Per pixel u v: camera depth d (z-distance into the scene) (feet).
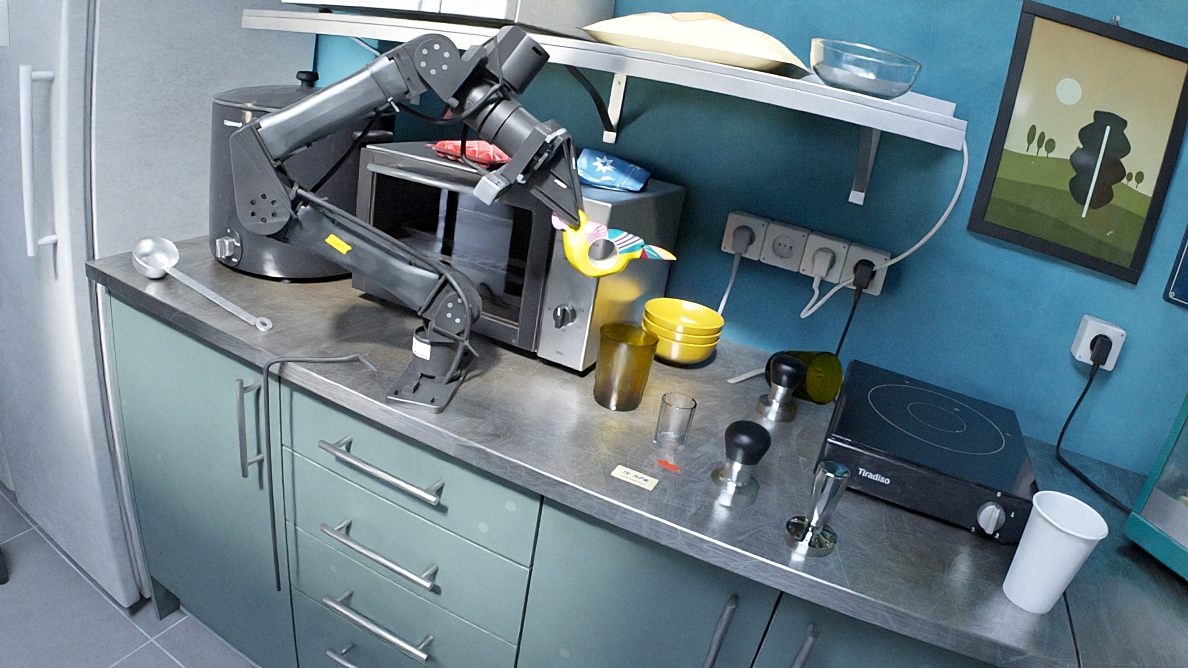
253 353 3.053
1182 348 3.143
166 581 4.463
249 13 3.538
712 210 4.074
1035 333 3.491
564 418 2.945
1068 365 3.451
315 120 2.388
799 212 3.868
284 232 2.505
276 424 3.323
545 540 2.792
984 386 3.685
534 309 3.284
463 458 2.674
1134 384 3.309
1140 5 2.795
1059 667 1.916
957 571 2.334
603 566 2.707
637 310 3.767
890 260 3.548
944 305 3.668
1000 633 2.026
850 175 3.695
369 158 3.447
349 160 3.726
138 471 4.167
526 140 2.530
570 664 2.941
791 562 2.265
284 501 3.497
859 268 3.620
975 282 3.564
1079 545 1.992
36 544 5.033
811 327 4.020
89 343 3.864
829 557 2.321
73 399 3.975
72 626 4.409
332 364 3.010
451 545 3.027
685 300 4.298
